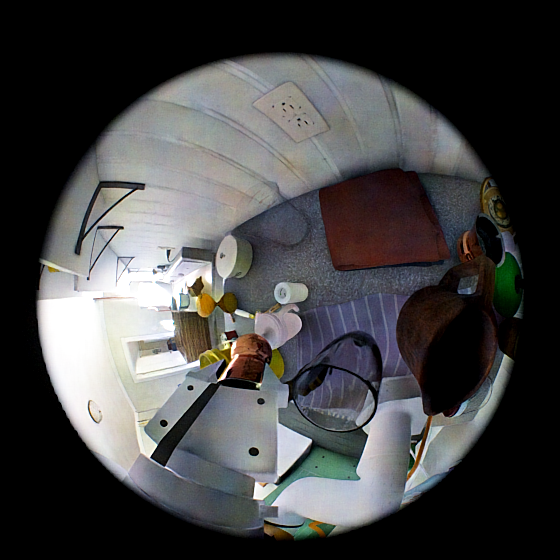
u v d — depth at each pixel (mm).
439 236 110
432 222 117
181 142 95
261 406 83
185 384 90
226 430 56
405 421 95
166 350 4874
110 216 161
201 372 125
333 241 228
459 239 83
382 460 52
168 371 2200
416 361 78
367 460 67
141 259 686
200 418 60
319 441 1206
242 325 502
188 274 975
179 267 658
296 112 76
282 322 268
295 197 332
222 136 115
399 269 196
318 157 180
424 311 93
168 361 2551
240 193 306
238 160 186
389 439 79
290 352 367
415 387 132
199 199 295
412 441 422
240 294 501
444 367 77
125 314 1537
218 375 139
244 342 199
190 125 67
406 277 188
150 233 395
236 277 479
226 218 439
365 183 172
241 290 496
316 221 301
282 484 570
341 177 231
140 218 268
